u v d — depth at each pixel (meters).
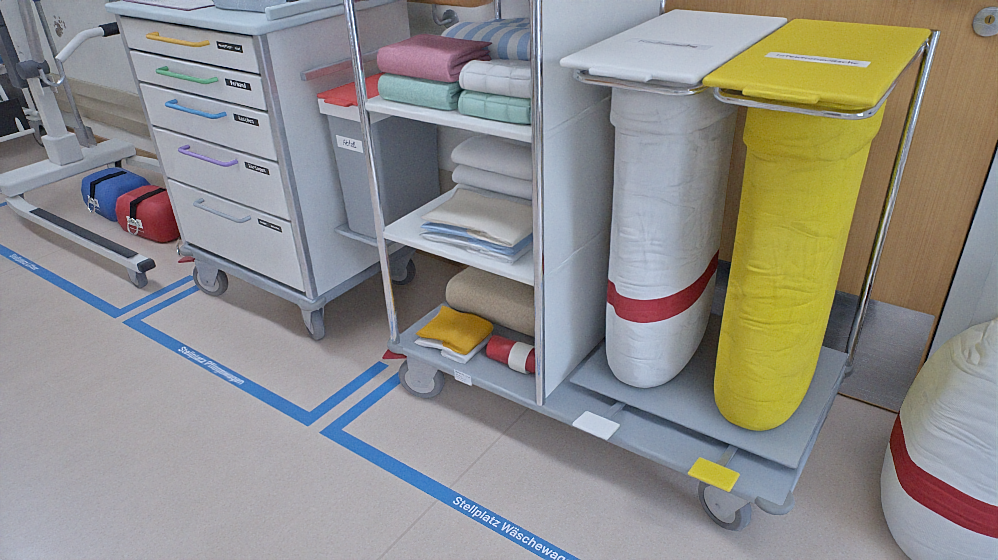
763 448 1.385
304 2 1.661
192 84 1.848
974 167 1.436
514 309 1.766
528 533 1.505
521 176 1.599
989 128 1.392
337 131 1.774
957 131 1.426
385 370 2.006
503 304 1.783
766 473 1.379
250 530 1.542
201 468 1.707
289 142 1.754
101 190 2.877
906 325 1.655
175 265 2.588
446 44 1.427
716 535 1.482
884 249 1.610
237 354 2.100
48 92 2.889
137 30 1.894
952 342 1.299
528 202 1.636
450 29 1.556
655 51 1.192
